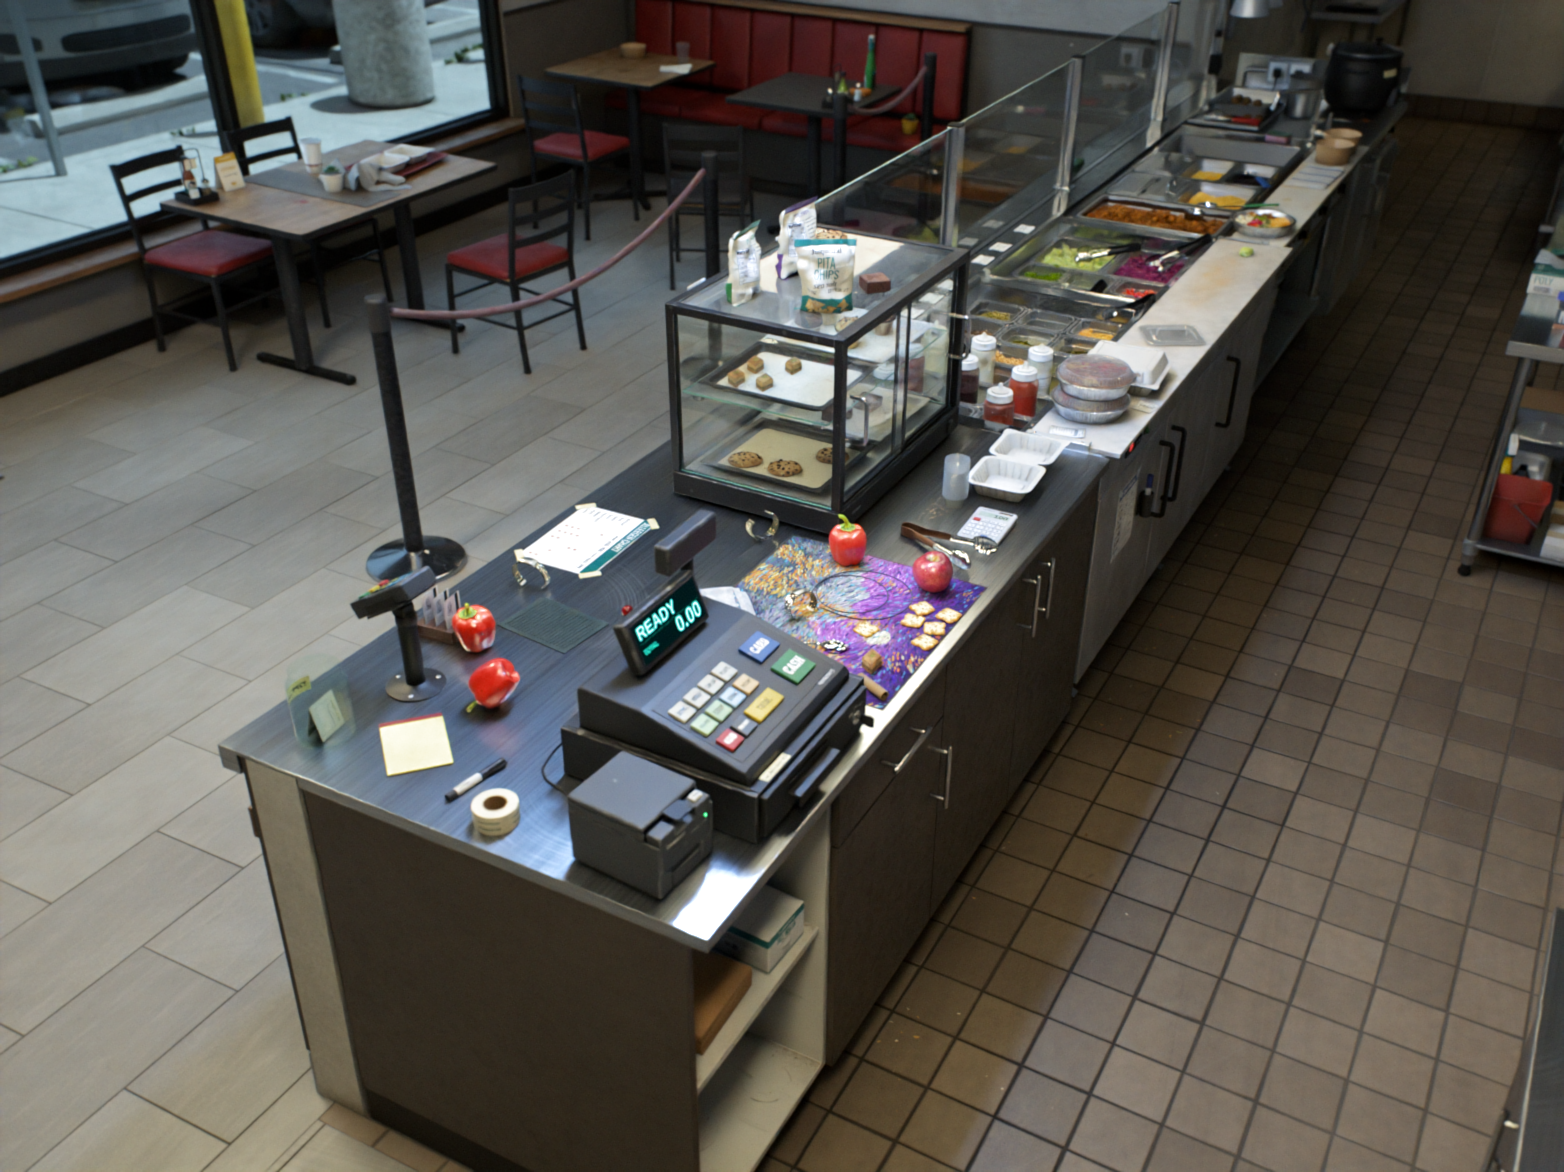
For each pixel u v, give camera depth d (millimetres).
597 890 2450
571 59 8978
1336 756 4275
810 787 2594
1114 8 7929
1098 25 8007
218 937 3631
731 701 2620
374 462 5828
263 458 5845
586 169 8013
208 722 4370
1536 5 9915
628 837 2396
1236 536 5381
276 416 6178
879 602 3230
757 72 8949
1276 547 5314
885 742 2932
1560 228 5646
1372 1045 3374
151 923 3672
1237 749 4297
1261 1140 3153
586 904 2467
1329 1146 3146
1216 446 5201
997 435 3967
